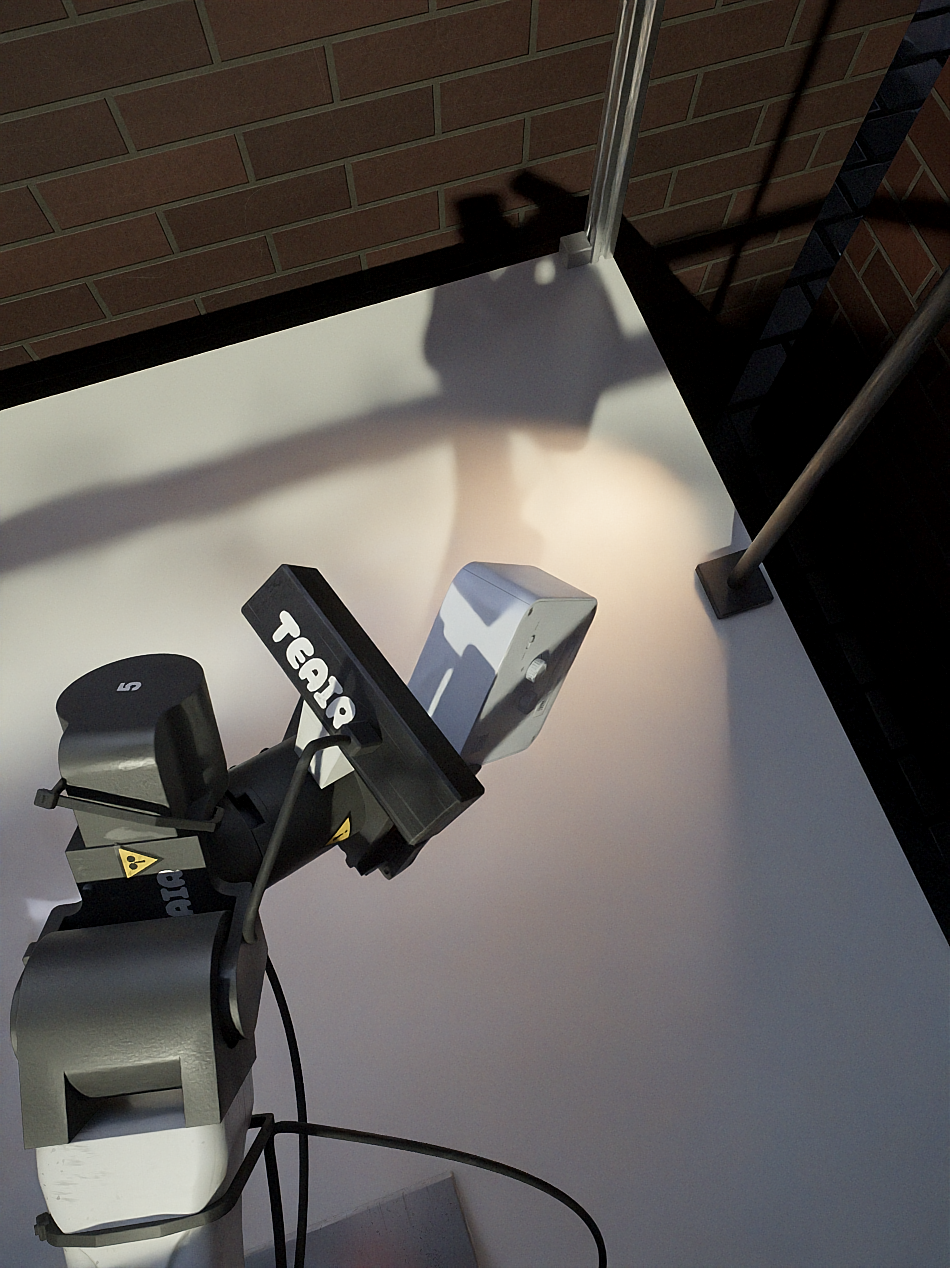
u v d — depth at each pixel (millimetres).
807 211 1426
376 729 354
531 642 506
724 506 960
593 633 914
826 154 1317
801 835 848
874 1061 785
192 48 877
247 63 909
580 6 970
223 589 930
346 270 1219
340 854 843
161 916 358
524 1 944
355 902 829
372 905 828
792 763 870
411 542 947
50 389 1246
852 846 845
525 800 859
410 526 953
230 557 942
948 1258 737
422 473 974
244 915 346
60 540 948
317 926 822
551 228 1273
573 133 1128
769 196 1362
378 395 1006
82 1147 303
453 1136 767
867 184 2191
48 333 1151
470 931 820
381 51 943
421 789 346
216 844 384
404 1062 785
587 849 844
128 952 319
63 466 977
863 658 1798
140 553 943
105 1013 307
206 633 914
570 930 821
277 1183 356
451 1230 729
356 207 1125
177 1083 314
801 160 1311
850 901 829
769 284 1582
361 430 991
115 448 984
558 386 1009
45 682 898
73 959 318
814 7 1070
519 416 997
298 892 832
